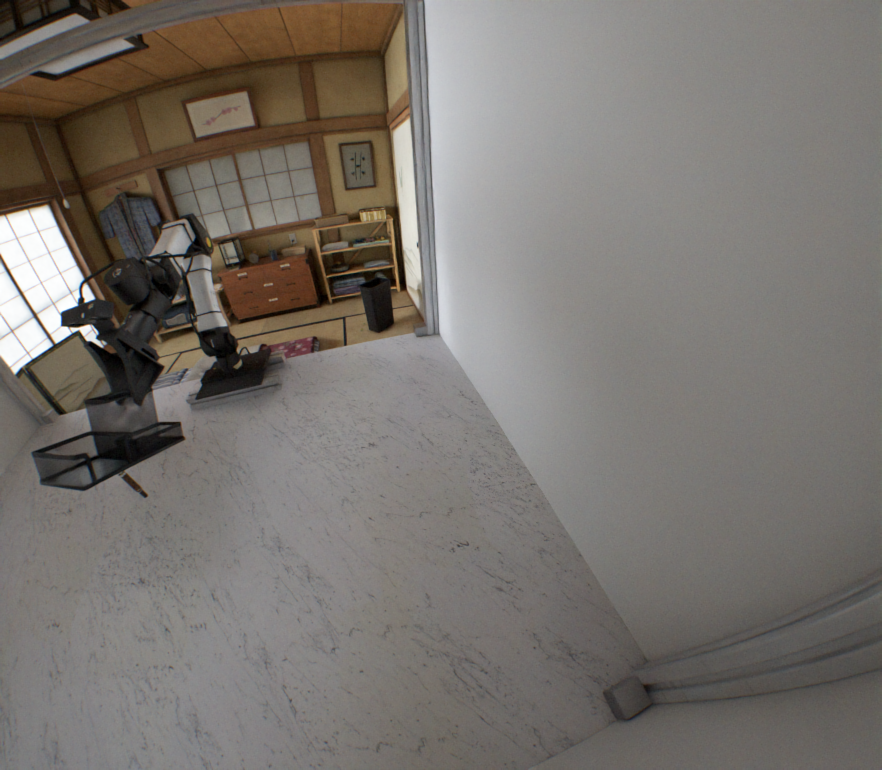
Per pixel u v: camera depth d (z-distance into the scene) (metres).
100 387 2.213
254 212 3.092
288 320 3.345
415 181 0.744
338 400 0.771
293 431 0.686
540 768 0.226
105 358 0.399
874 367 0.102
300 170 2.989
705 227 0.181
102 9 0.572
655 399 0.266
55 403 1.804
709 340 0.202
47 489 0.518
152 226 2.686
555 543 0.463
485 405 0.737
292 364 0.917
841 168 0.093
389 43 2.160
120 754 0.201
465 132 0.490
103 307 0.334
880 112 0.066
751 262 0.158
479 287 0.614
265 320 3.395
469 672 0.329
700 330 0.208
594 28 0.194
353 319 3.255
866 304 0.101
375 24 1.849
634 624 0.336
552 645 0.347
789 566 0.155
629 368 0.291
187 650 0.325
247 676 0.312
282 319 3.380
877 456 0.104
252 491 0.554
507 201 0.430
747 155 0.137
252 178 2.872
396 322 3.144
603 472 0.363
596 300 0.314
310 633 0.365
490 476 0.575
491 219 0.492
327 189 3.155
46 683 0.233
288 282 3.278
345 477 0.583
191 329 3.382
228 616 0.372
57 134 1.758
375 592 0.414
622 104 0.206
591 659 0.327
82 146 1.962
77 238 2.184
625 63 0.186
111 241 2.616
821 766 0.054
